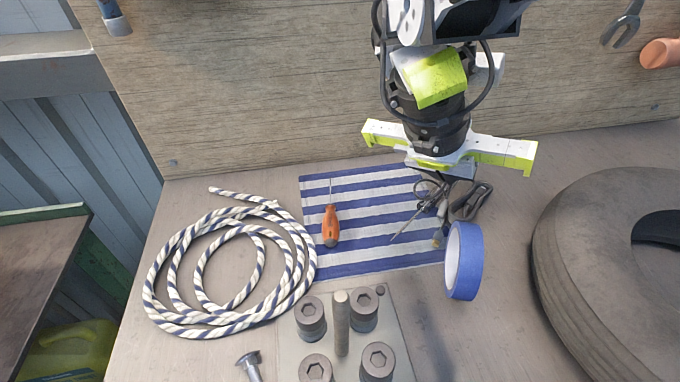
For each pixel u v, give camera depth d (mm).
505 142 322
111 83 482
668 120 716
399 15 244
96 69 465
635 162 618
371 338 385
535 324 403
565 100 629
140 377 366
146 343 392
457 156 334
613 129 695
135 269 951
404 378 355
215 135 550
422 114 288
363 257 473
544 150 647
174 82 477
